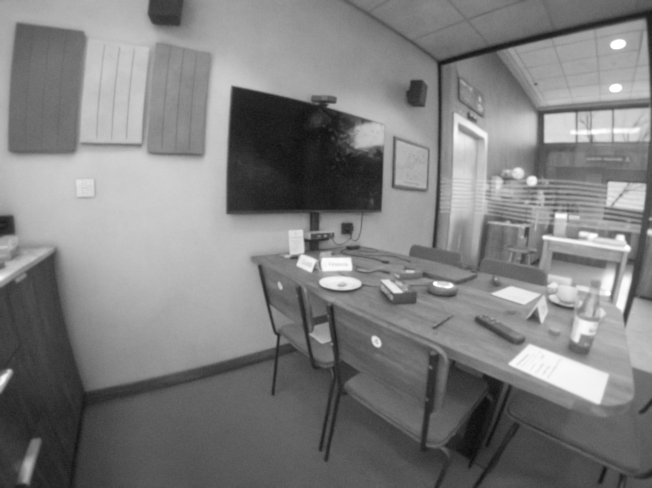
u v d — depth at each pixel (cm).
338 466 97.2
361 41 185.5
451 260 165.1
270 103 146.0
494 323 72.0
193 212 136.5
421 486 85.8
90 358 109.5
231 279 155.9
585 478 74.7
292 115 156.1
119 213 112.8
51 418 64.8
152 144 114.6
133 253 119.7
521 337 62.9
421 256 182.4
